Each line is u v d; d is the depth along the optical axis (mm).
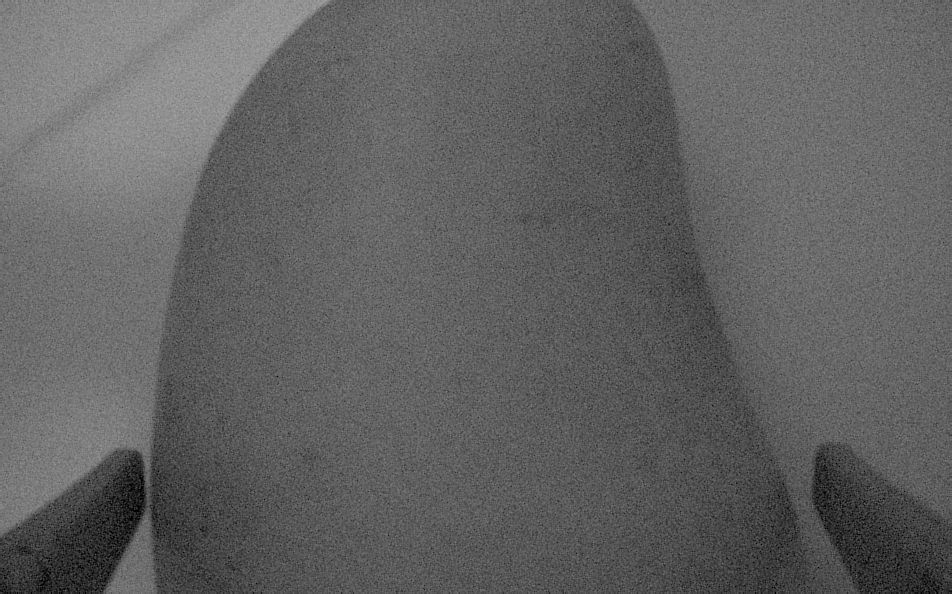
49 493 182
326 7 140
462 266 129
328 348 128
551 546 123
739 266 186
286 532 125
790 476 185
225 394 132
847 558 133
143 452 183
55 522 121
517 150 131
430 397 126
